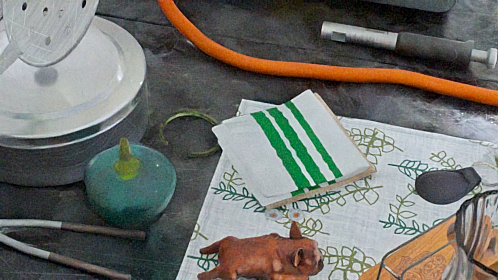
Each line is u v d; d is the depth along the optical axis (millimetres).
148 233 706
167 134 799
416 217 728
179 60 887
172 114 814
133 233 689
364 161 751
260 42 920
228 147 774
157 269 678
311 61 894
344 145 767
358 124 817
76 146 718
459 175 761
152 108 827
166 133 800
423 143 800
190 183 752
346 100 847
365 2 983
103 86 743
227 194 741
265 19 950
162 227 712
